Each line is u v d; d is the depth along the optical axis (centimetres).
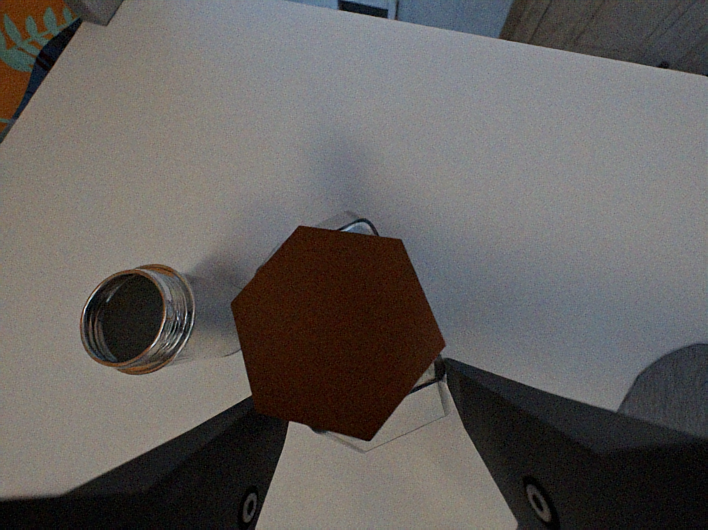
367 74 23.5
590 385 16.6
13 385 21.6
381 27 24.4
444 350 18.1
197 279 15.3
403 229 20.2
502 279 18.5
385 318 6.9
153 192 23.8
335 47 24.6
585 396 16.5
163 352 12.6
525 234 19.0
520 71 21.7
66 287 22.9
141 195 23.9
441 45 23.2
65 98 27.6
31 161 26.4
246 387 19.2
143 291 15.8
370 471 17.1
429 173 20.8
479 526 15.8
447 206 20.1
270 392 6.9
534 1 80.3
